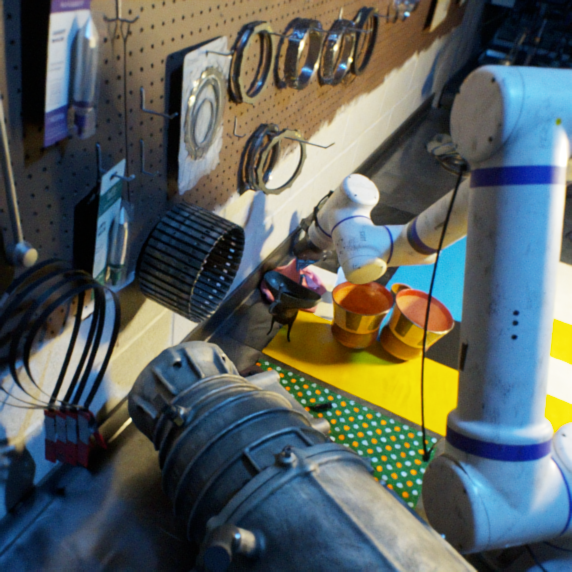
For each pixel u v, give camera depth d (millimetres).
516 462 867
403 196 2250
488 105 798
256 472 813
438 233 1249
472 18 3213
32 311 684
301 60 1278
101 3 687
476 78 819
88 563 1032
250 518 763
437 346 1576
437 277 1835
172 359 1039
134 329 1159
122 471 1183
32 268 739
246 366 1451
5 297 678
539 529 899
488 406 880
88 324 1001
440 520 960
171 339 1351
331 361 1492
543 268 827
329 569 684
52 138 675
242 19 987
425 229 1277
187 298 972
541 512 891
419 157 2552
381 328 1528
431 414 1382
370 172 2392
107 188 789
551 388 1488
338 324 1484
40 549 1043
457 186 888
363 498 761
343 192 1377
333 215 1413
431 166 2489
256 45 1068
